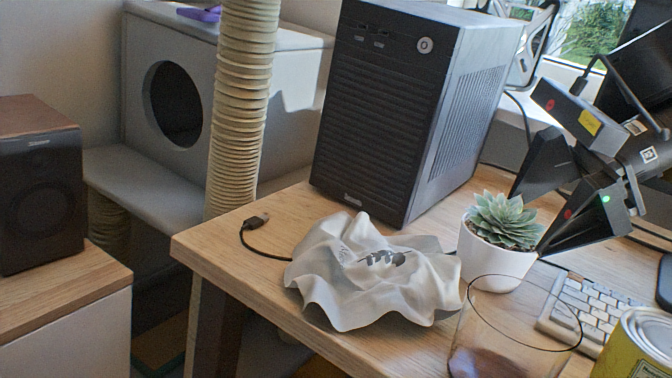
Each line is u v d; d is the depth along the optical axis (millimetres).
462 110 642
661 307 600
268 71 809
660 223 941
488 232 548
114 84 1168
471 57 590
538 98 529
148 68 1070
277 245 557
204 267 518
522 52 935
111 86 1164
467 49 567
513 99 828
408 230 647
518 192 583
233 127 823
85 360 844
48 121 772
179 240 531
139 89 1105
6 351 708
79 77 1091
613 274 650
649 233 792
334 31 1215
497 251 525
